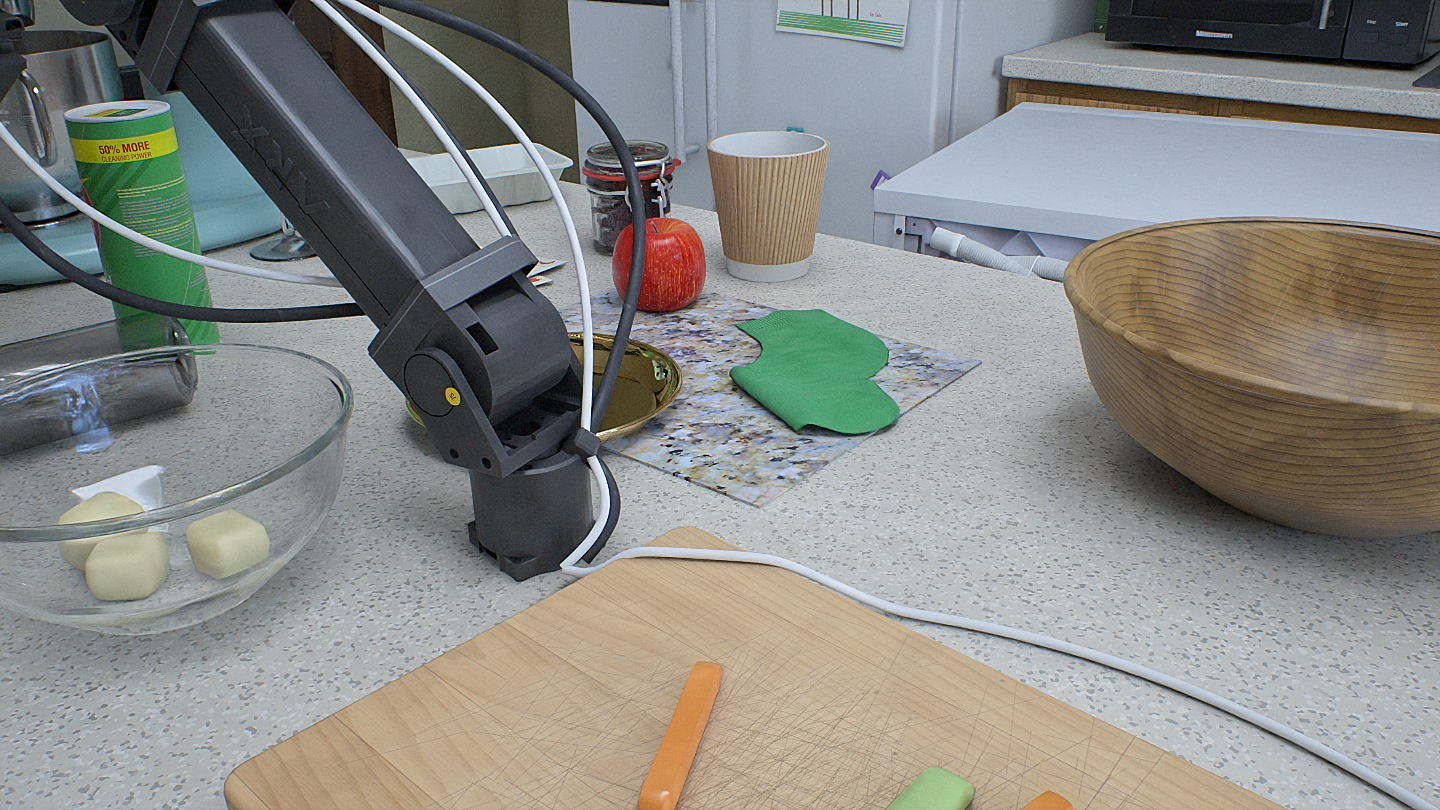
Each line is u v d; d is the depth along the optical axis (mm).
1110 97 2054
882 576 582
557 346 581
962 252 1356
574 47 2522
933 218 1397
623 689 472
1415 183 1399
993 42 2130
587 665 486
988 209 1358
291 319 603
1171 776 422
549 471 568
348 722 457
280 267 1056
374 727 454
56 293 1002
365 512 650
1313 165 1488
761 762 432
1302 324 748
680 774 413
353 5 594
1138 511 636
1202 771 424
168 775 463
